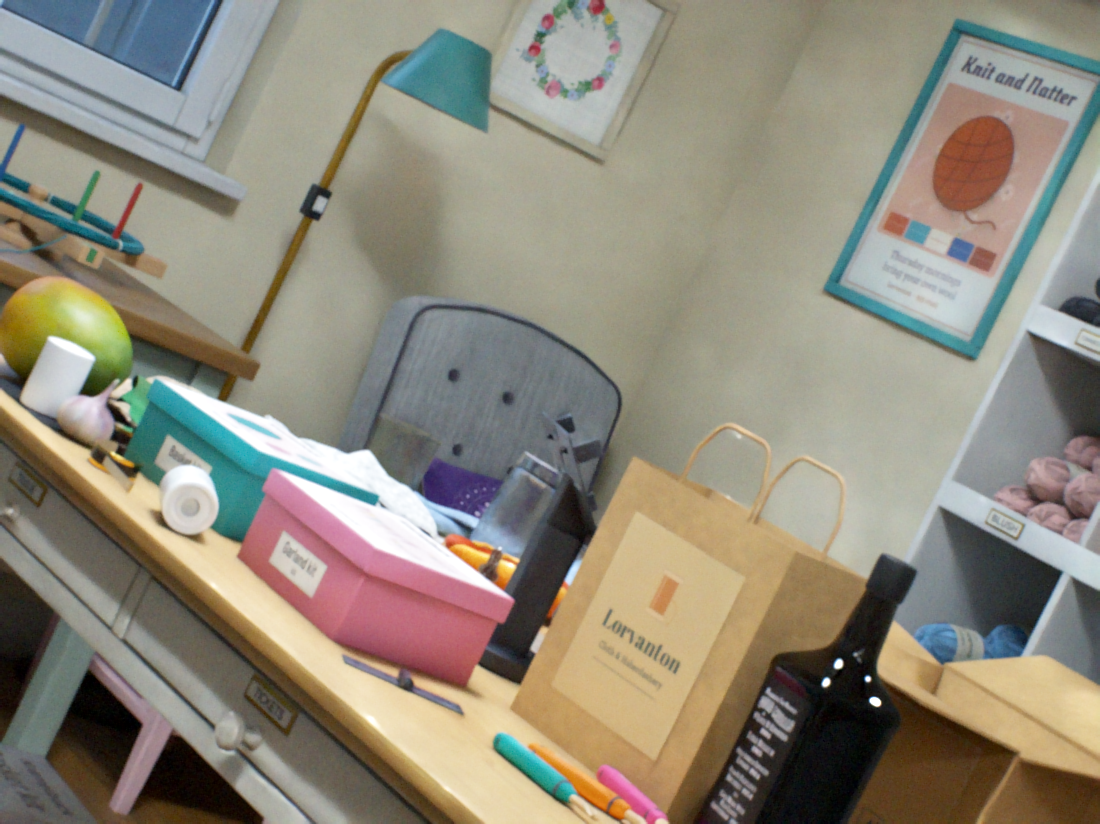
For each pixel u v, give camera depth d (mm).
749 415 5220
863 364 5028
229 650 2167
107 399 2782
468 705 2172
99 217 4448
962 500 4234
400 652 2201
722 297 5394
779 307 5256
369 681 2077
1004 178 4898
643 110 5285
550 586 2401
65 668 4238
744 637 2069
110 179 4713
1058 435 4369
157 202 4776
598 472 5279
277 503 2306
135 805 4362
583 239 5306
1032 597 4459
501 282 5233
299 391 5063
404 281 5111
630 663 2151
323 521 2230
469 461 5080
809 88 5400
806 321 5184
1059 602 4031
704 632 2101
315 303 5020
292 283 4979
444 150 5066
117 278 4452
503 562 2761
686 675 2101
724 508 2271
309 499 2259
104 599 2340
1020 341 4254
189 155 4876
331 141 4928
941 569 4322
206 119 4847
